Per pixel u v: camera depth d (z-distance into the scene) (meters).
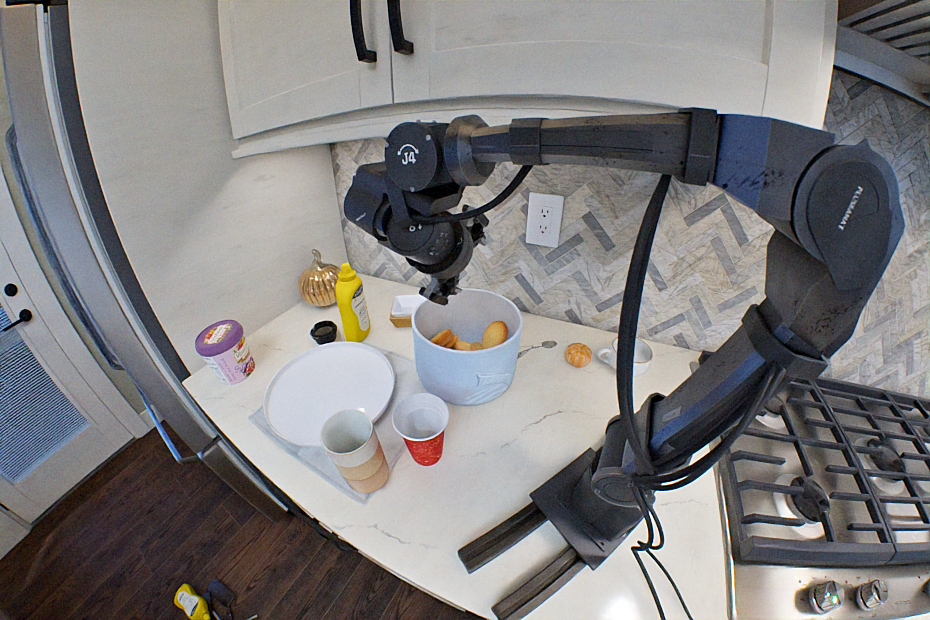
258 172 0.619
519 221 0.673
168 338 0.512
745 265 0.477
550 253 0.675
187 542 0.756
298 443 0.405
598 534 0.275
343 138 0.397
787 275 0.120
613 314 0.671
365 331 0.681
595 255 0.629
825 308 0.094
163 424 1.252
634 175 0.515
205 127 0.466
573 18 0.223
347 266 0.610
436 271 0.310
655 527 0.296
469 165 0.197
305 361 0.595
